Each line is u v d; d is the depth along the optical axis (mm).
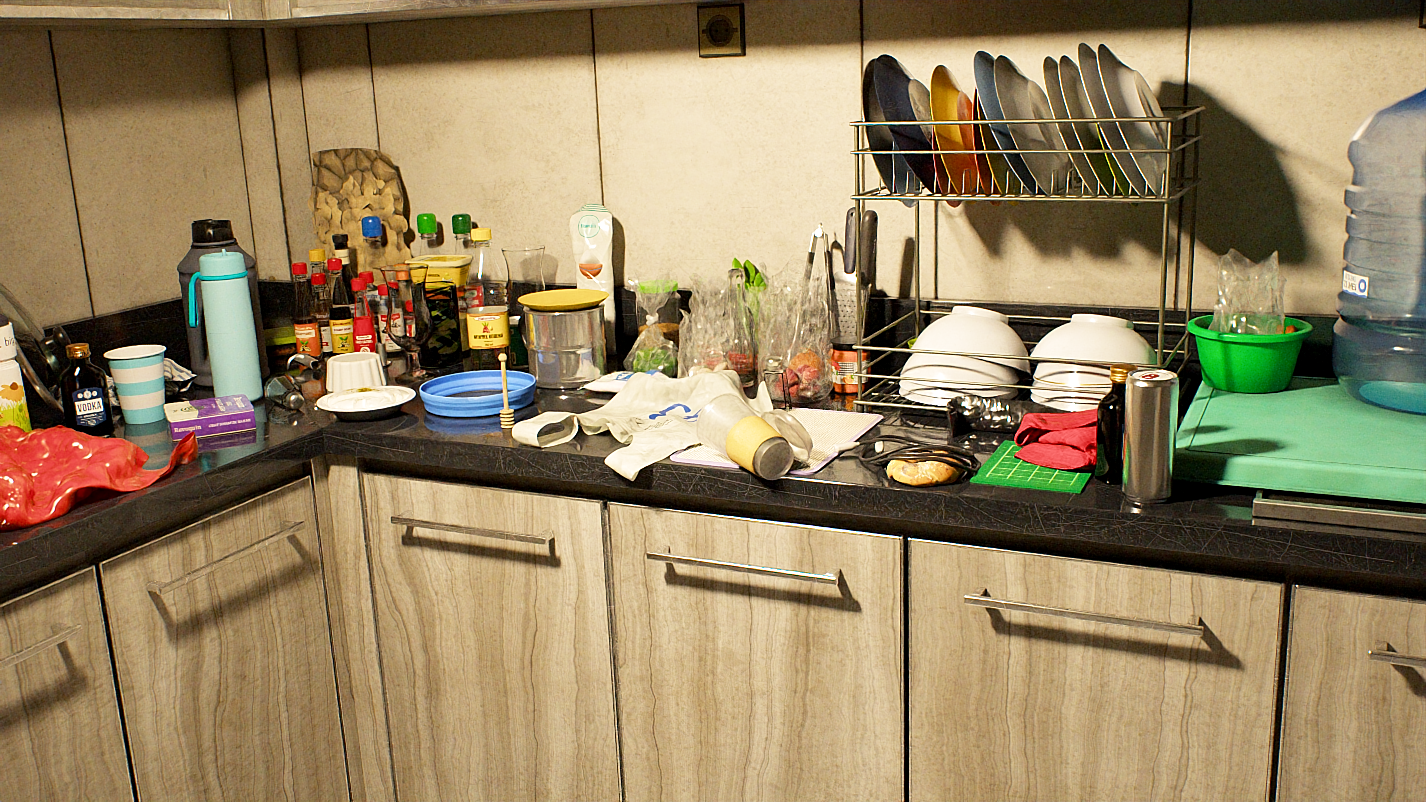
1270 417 1664
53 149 2237
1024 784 1634
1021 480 1591
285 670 1966
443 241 2573
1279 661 1463
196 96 2506
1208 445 1559
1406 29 1790
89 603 1642
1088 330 1807
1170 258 1995
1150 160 1723
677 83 2277
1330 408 1693
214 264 2069
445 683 2017
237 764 1890
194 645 1802
